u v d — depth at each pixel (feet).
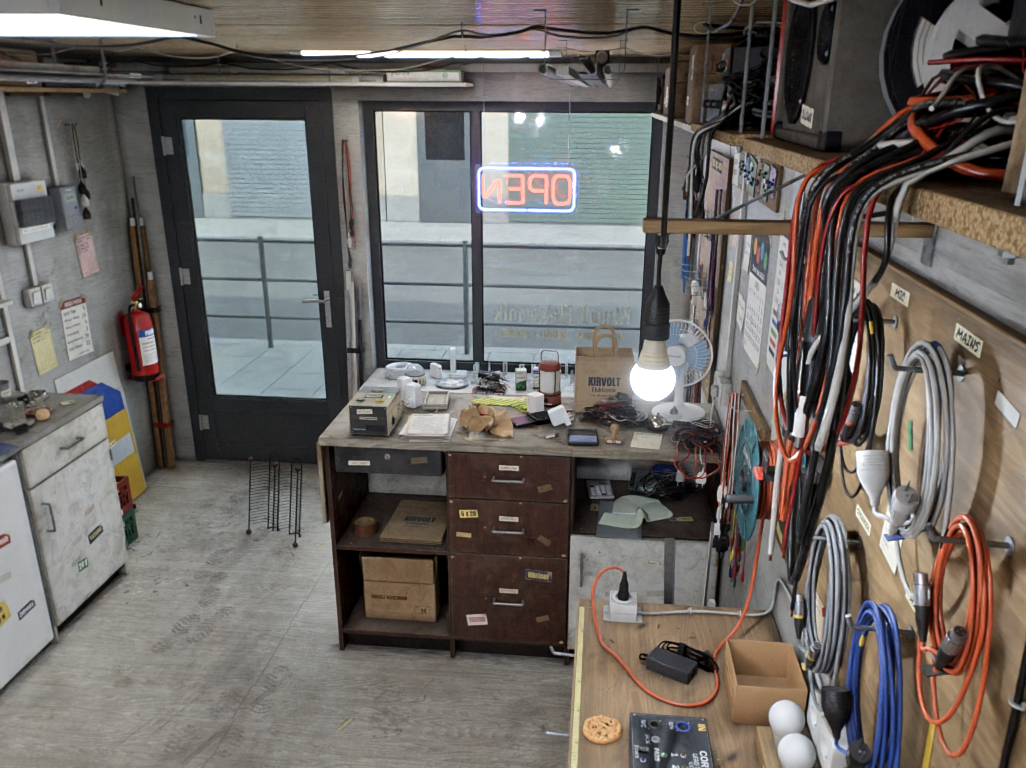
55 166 13.394
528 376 16.037
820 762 5.747
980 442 3.420
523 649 11.231
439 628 11.272
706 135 5.328
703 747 5.540
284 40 10.198
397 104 14.802
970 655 3.107
